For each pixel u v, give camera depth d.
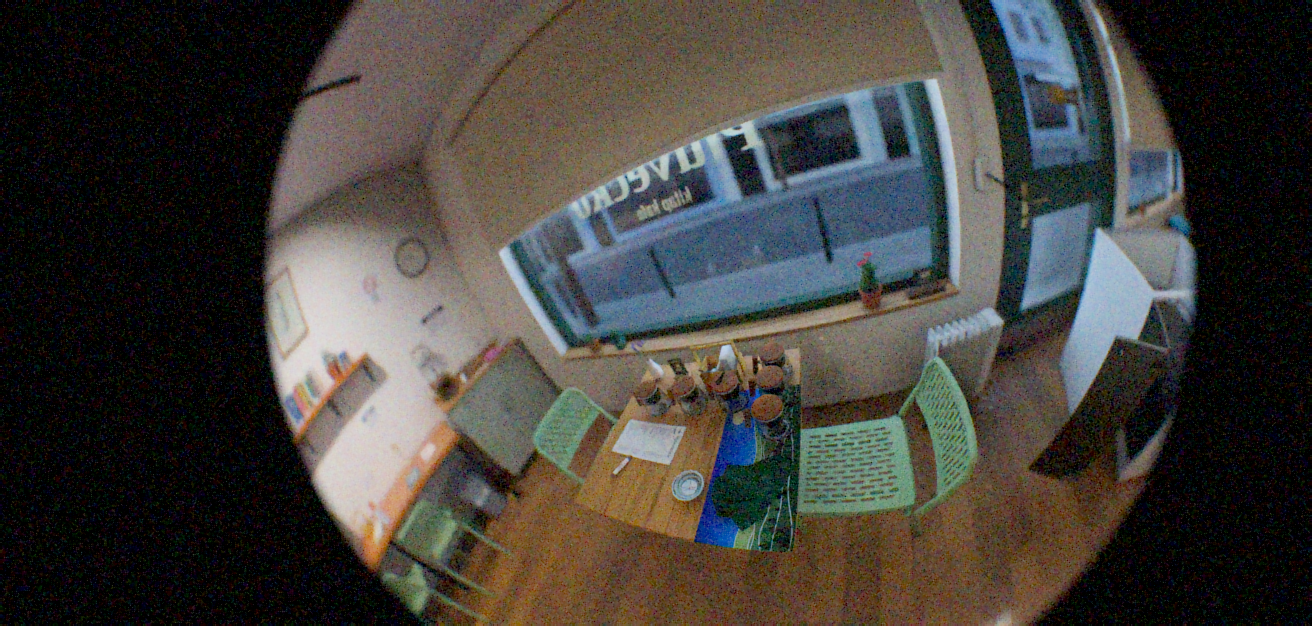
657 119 0.907
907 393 1.294
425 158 1.247
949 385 0.582
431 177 1.321
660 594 0.655
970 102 0.652
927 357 1.005
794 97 0.791
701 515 0.512
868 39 0.630
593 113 0.925
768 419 0.616
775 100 0.808
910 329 1.155
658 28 0.732
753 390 0.794
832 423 1.347
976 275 0.956
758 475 0.579
